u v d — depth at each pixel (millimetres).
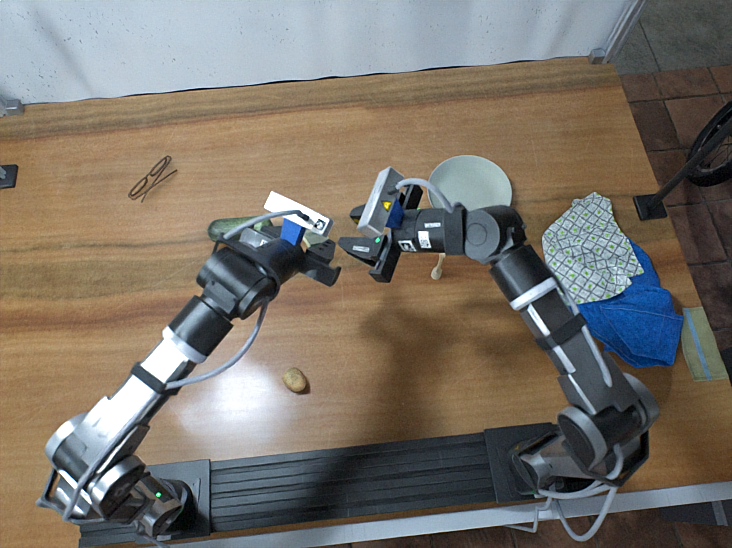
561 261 1144
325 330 1128
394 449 998
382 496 967
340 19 1220
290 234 719
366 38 1277
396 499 972
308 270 743
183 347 589
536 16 1272
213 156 1296
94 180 1273
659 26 2436
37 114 1348
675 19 2450
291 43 1271
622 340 1100
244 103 1355
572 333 598
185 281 1173
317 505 963
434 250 683
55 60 1241
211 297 606
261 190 1258
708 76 2324
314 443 1042
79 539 945
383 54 1332
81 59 1246
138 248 1204
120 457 589
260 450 1038
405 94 1362
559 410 1062
